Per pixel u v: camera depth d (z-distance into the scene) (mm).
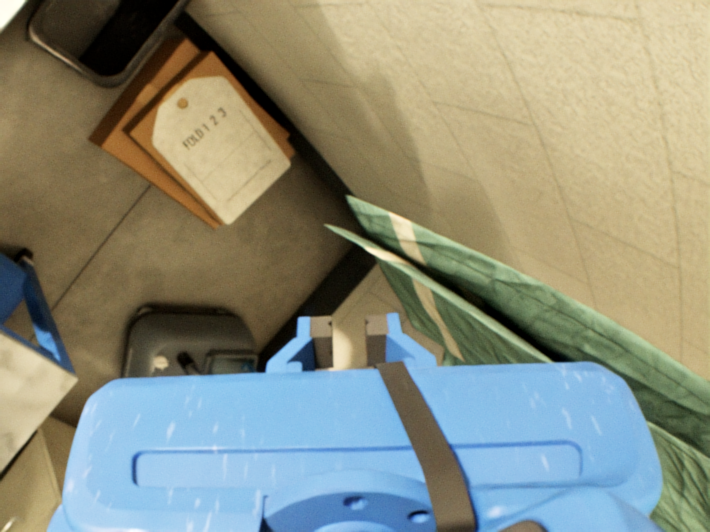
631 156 499
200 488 167
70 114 1290
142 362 1527
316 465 167
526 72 527
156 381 209
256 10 885
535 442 152
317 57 909
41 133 1289
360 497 147
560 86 501
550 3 399
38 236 1441
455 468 137
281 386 192
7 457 976
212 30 1125
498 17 477
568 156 607
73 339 1663
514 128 654
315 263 1867
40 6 807
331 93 1022
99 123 1324
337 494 142
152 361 1516
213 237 1659
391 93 839
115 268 1589
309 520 152
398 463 161
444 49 612
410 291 583
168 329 1513
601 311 909
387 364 190
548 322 391
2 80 1173
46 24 1131
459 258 443
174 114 1176
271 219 1702
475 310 420
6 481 1689
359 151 1218
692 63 319
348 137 1186
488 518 129
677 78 348
